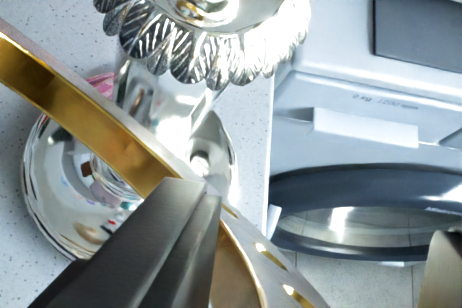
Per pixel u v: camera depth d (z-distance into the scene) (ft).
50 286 0.187
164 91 0.761
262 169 1.444
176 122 0.862
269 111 1.502
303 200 2.689
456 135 2.187
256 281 0.273
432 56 1.886
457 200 2.533
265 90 1.517
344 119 2.052
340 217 3.745
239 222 0.416
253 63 0.642
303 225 3.580
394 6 1.913
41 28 1.415
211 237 0.217
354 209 3.771
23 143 1.315
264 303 0.241
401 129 2.099
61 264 1.253
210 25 0.616
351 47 1.836
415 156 2.434
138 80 0.771
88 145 0.447
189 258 0.167
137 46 0.623
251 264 0.299
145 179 0.427
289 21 0.656
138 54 0.629
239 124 1.467
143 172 0.430
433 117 2.044
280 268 0.358
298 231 3.525
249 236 0.387
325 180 2.615
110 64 1.430
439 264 0.219
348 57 1.821
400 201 2.541
